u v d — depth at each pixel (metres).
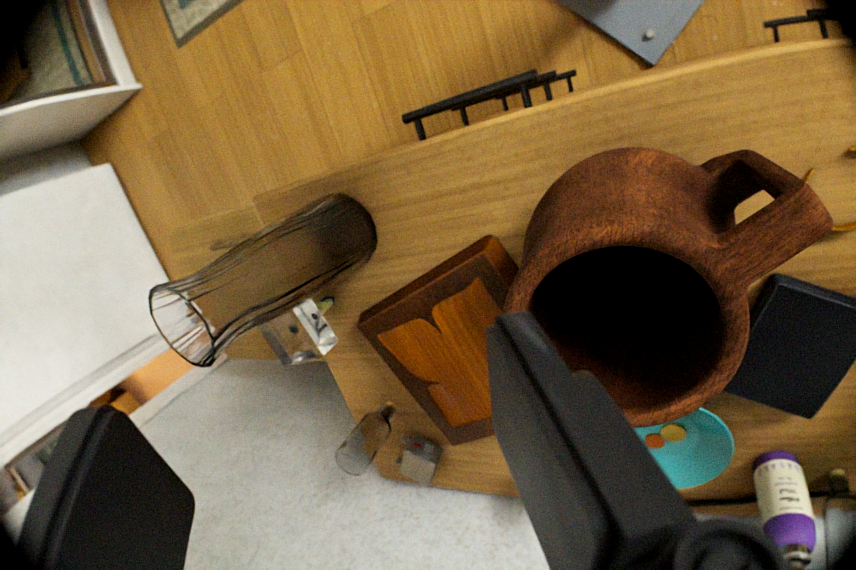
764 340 0.307
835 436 0.330
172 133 1.597
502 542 0.499
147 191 1.827
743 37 0.799
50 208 1.608
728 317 0.167
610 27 0.887
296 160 1.416
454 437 0.494
